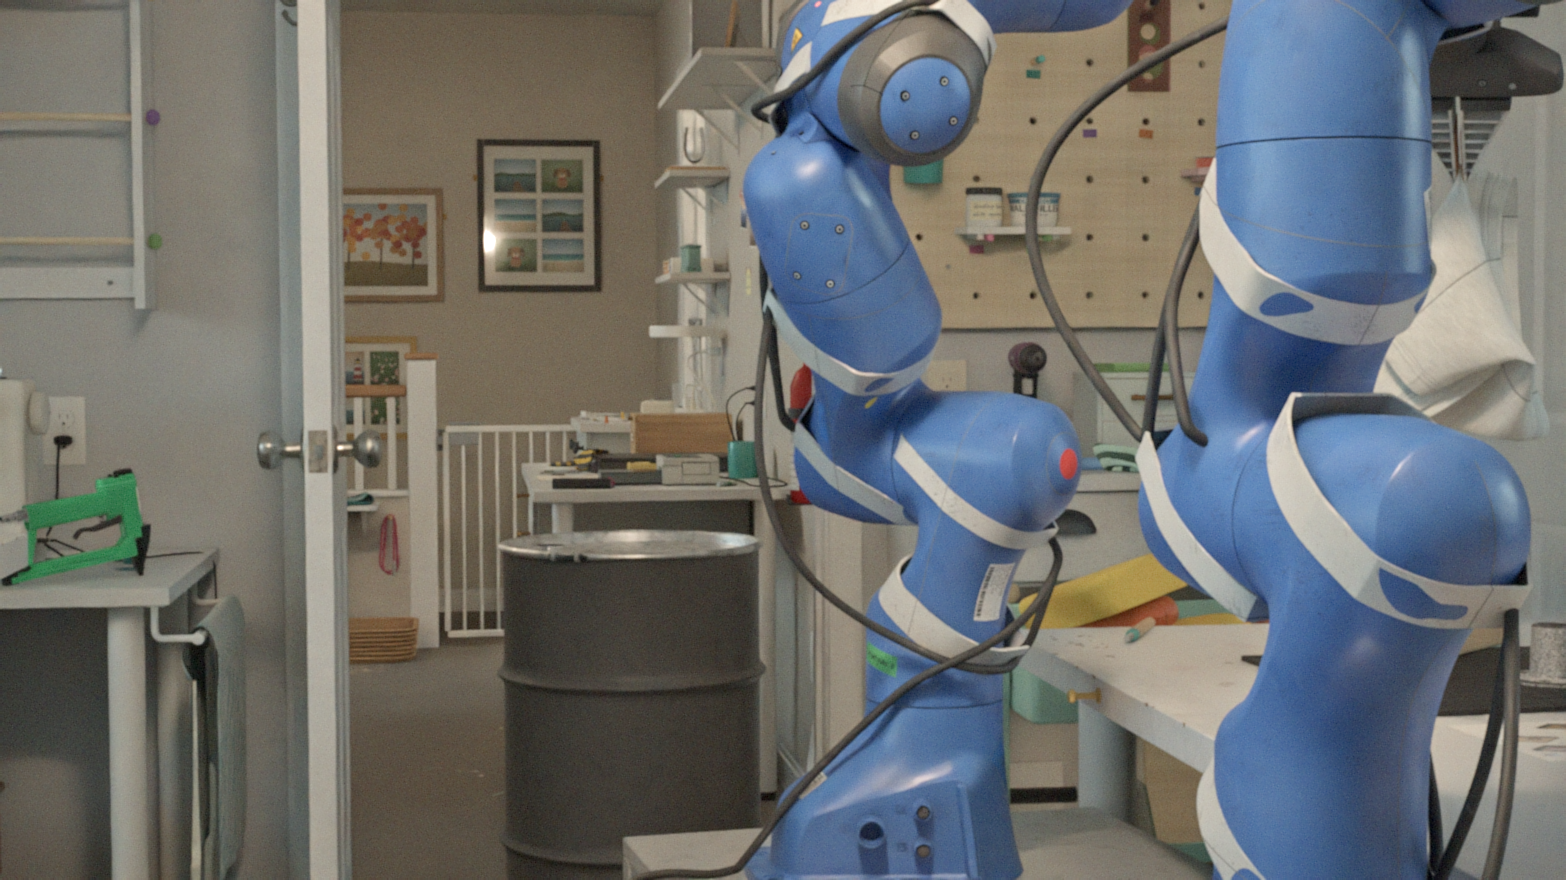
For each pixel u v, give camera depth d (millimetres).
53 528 3653
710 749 3760
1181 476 1183
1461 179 1917
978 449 1668
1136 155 3851
